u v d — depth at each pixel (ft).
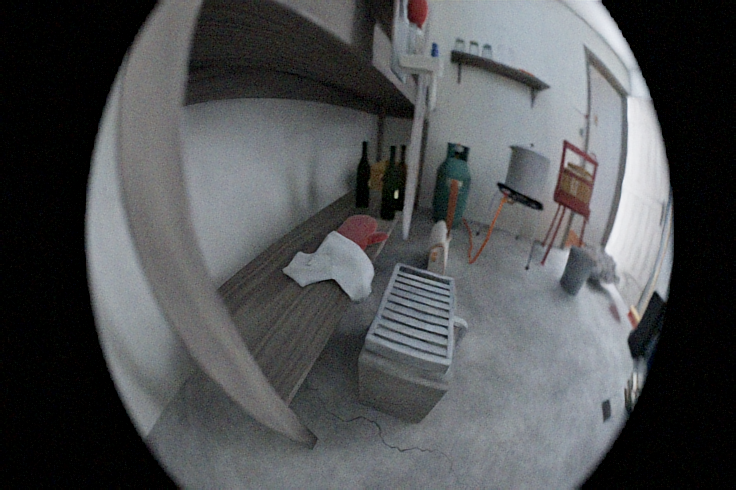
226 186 1.540
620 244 2.314
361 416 1.324
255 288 1.461
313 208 3.316
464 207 4.520
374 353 1.077
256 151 1.844
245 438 0.816
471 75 3.917
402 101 3.794
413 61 0.726
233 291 1.361
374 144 5.602
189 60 0.477
